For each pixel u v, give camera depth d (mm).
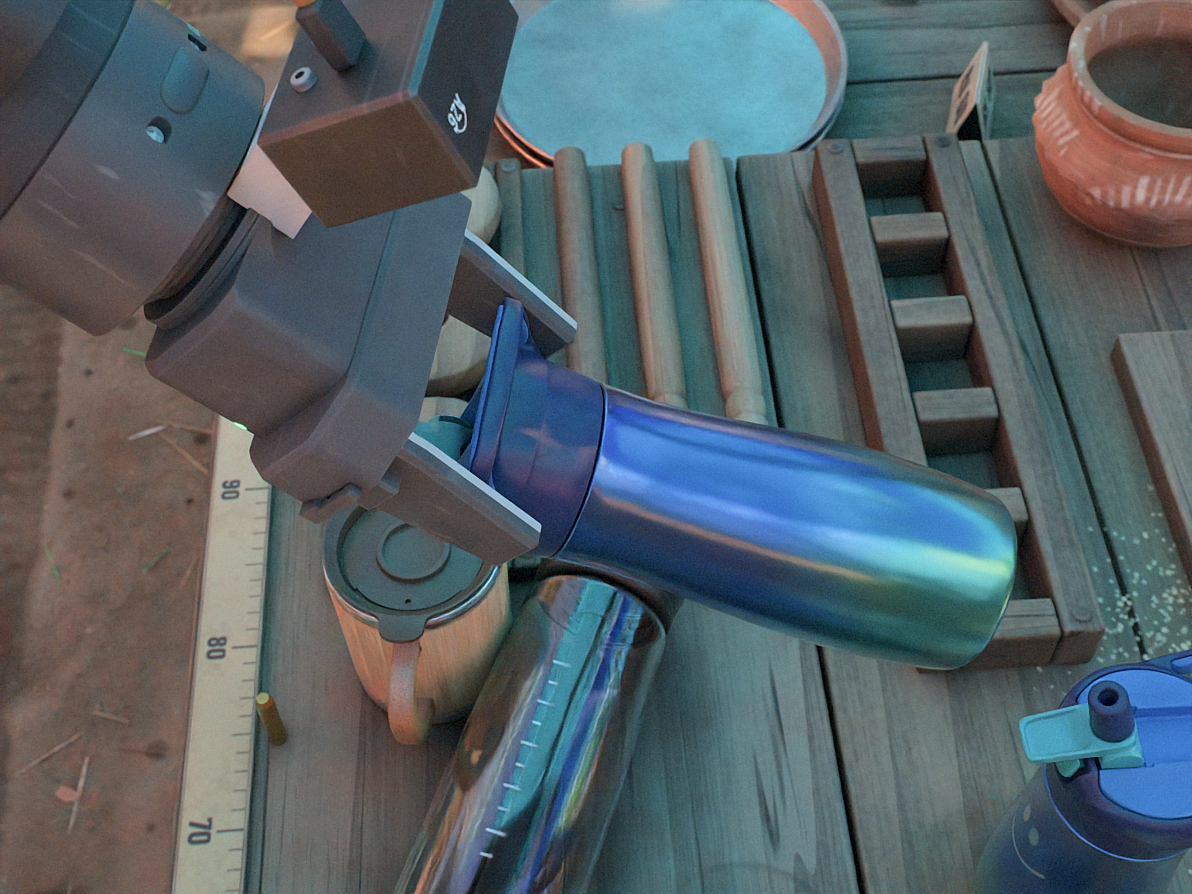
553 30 1230
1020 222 979
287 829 749
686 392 904
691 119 1165
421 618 687
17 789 1625
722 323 906
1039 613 771
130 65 393
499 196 957
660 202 975
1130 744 542
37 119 381
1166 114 991
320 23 361
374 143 366
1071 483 859
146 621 1742
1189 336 894
